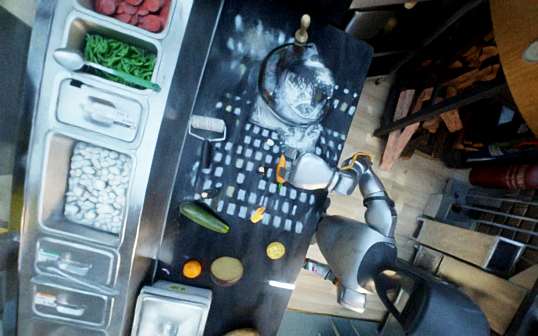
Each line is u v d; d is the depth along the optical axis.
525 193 1.439
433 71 1.080
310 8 0.474
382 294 0.300
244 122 0.535
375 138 1.499
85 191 0.425
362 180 0.436
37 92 0.342
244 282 0.622
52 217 0.409
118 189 0.420
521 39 0.515
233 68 0.505
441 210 1.612
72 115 0.359
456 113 1.120
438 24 0.880
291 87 0.535
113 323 0.452
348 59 0.543
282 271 0.634
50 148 0.367
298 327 1.719
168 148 0.454
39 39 0.327
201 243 0.578
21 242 0.387
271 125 0.546
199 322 0.523
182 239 0.568
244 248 0.601
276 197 0.586
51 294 0.414
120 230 0.413
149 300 0.488
